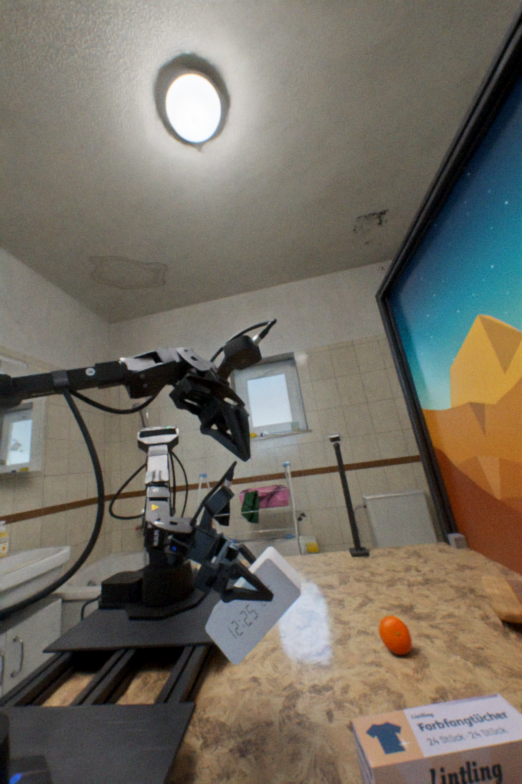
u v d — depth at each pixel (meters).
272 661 0.522
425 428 1.059
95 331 2.664
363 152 1.564
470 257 0.697
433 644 0.509
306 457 2.245
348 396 2.292
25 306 1.962
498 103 0.543
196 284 2.484
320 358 2.409
